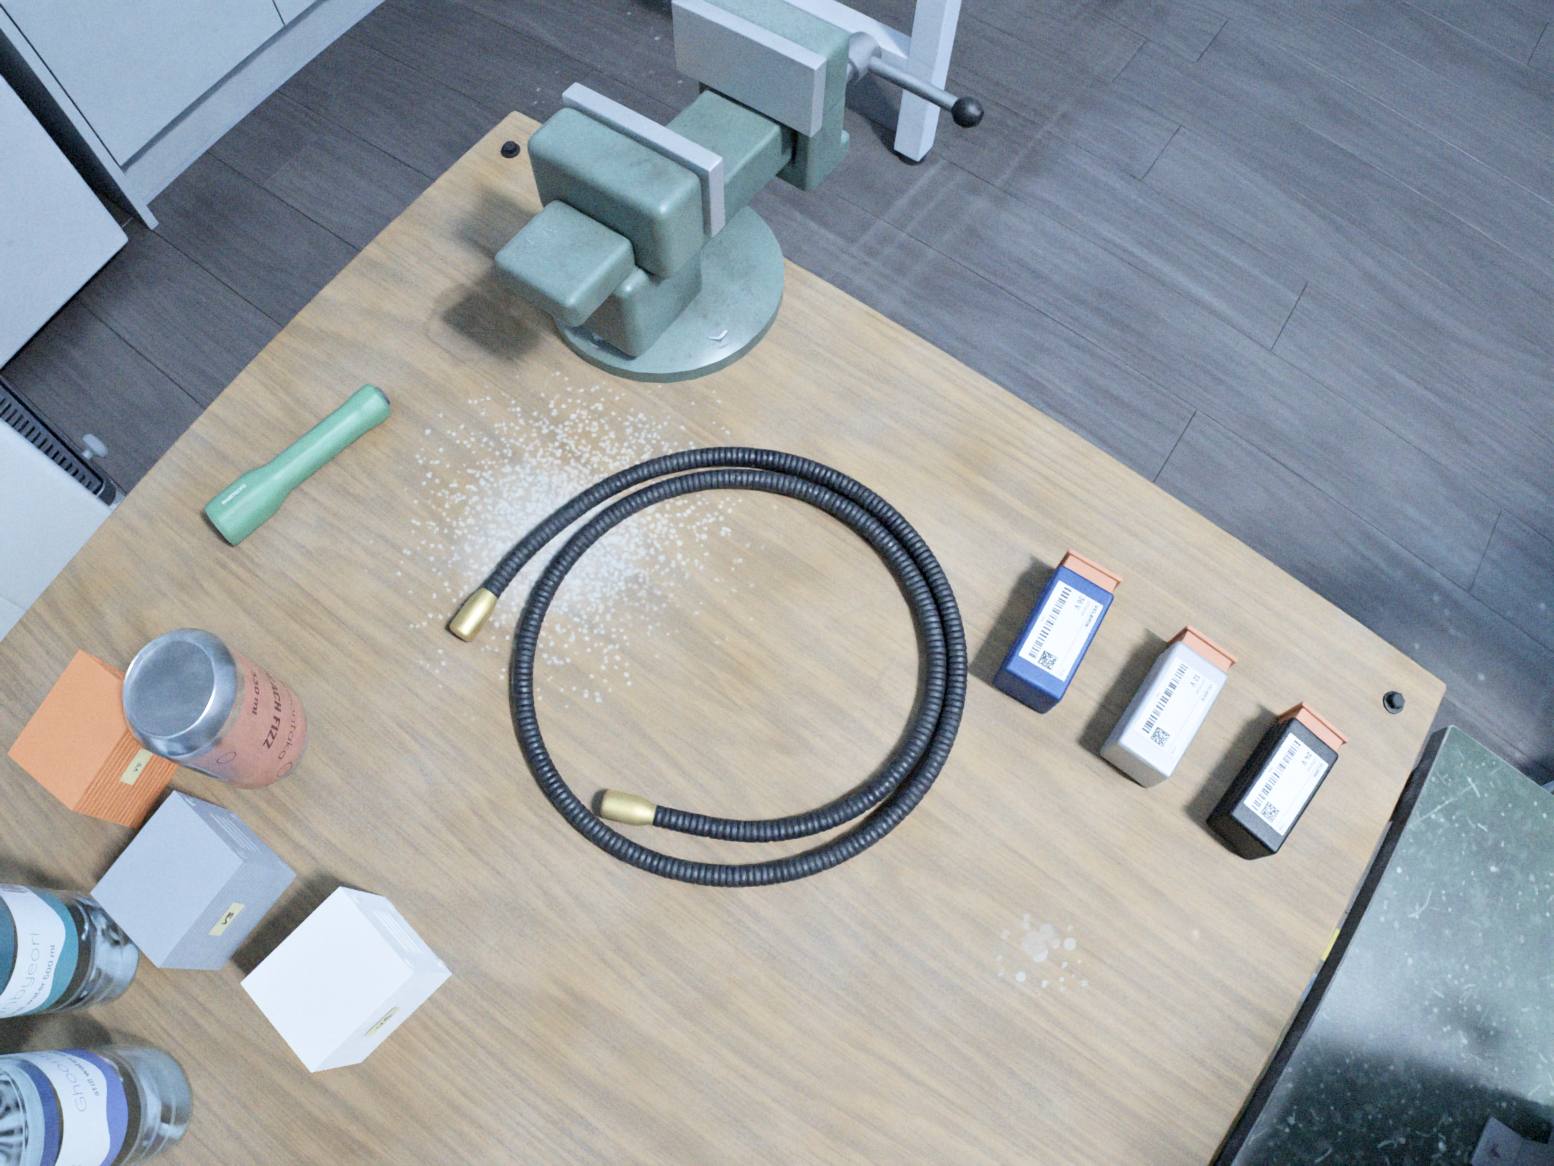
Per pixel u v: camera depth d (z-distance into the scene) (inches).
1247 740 22.71
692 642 23.50
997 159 68.74
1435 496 59.94
